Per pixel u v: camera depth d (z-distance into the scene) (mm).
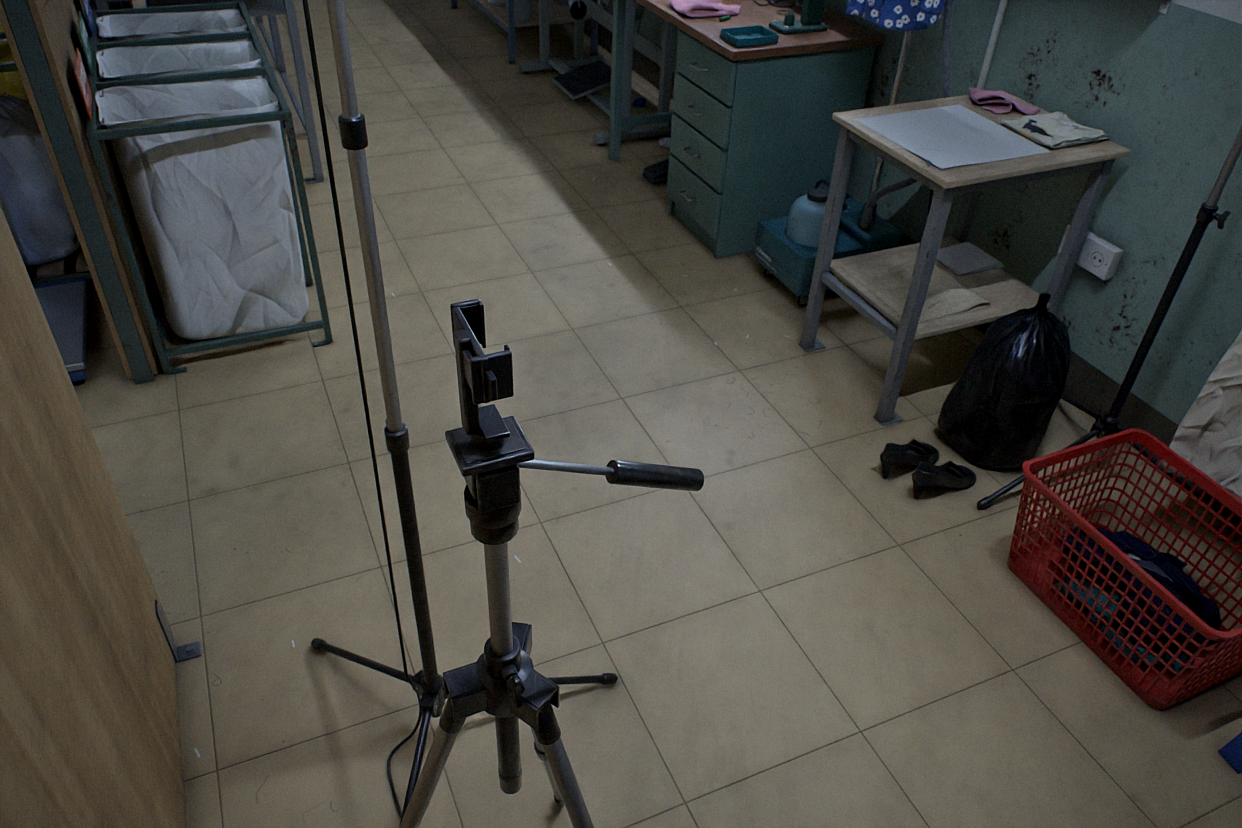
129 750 1378
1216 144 2232
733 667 1991
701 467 2504
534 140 4278
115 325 2585
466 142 4232
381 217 3610
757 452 2561
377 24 5645
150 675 1659
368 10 5879
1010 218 2873
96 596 1402
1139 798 1782
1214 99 2212
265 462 2460
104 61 2824
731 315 3125
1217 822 1749
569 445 2558
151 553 2192
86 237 2417
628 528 2311
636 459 2521
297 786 1743
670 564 2220
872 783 1788
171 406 2634
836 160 2599
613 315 3099
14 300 1336
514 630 961
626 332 3020
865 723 1893
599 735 1850
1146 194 2431
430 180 3894
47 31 2161
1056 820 1741
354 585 2136
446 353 2890
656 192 3876
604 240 3521
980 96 2601
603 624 2071
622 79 3913
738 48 2973
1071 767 1829
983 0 2783
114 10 3140
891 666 2007
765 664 2000
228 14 3206
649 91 4858
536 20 5123
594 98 4534
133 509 2305
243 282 2741
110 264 2481
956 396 2509
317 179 3840
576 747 1827
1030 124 2456
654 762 1807
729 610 2115
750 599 2143
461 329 688
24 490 1162
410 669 1959
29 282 1455
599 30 5421
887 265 2811
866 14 2749
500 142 4245
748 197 3329
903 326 2489
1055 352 2348
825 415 2705
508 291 3200
